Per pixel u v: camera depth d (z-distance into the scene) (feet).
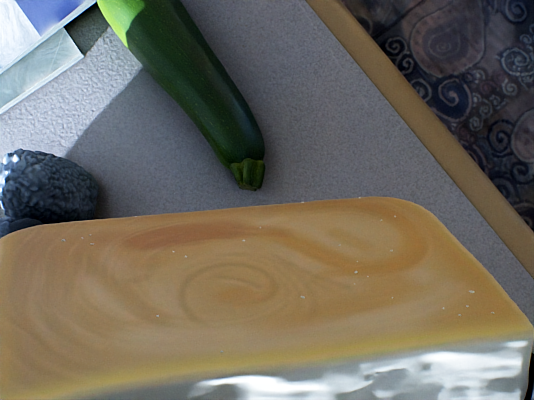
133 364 0.357
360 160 1.643
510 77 2.506
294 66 1.706
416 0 2.619
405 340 0.382
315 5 1.736
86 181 1.610
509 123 2.490
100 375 0.349
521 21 2.532
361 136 1.654
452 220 1.592
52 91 1.766
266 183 1.658
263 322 0.392
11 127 1.760
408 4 2.623
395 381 0.381
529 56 2.509
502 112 2.495
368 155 1.643
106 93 1.749
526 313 1.536
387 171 1.631
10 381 0.342
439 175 1.615
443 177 1.613
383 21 2.627
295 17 1.730
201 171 1.682
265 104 1.696
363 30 1.723
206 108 1.583
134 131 1.721
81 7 1.760
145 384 0.345
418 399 0.390
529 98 2.494
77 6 1.753
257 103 1.699
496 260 1.565
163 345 0.371
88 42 1.781
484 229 1.581
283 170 1.659
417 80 2.555
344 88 1.681
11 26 1.781
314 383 0.365
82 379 0.346
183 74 1.593
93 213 1.640
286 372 0.360
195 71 1.591
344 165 1.645
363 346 0.376
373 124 1.656
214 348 0.371
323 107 1.678
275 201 1.647
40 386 0.340
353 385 0.374
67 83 1.766
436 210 1.601
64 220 1.572
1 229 1.220
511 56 2.516
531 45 2.514
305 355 0.368
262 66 1.716
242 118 1.580
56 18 1.763
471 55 2.536
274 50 1.720
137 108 1.732
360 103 1.670
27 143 1.747
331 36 1.710
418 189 1.615
